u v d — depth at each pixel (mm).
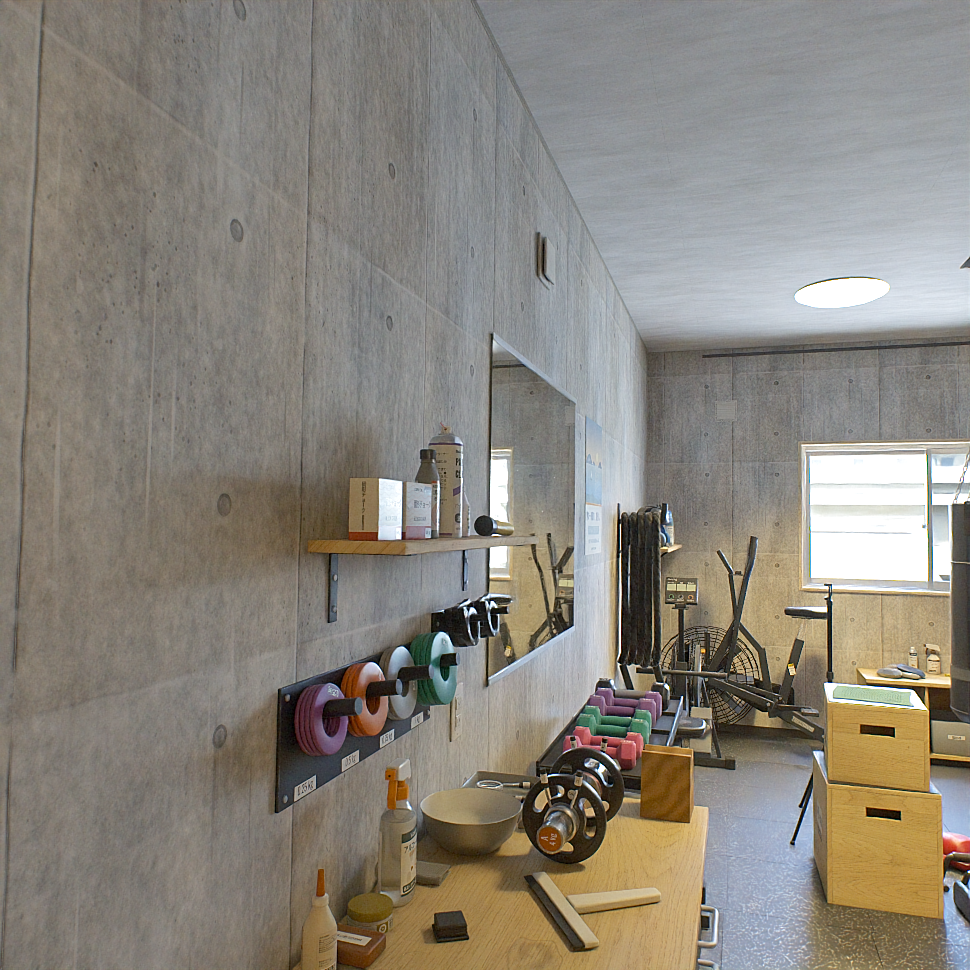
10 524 689
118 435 810
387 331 1439
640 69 2188
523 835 1584
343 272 1277
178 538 897
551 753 2154
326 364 1223
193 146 923
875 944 2698
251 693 1032
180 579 900
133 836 829
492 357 2064
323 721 1172
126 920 819
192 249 921
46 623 725
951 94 2292
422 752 1596
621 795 1612
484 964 1119
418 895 1323
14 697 692
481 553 1971
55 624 734
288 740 1105
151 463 856
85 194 769
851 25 1984
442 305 1711
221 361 973
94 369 780
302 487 1155
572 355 3086
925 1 1890
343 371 1277
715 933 1448
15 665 693
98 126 785
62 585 742
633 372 4954
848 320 4797
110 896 798
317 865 1194
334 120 1250
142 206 843
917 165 2742
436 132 1678
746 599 5472
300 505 1149
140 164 841
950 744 4739
